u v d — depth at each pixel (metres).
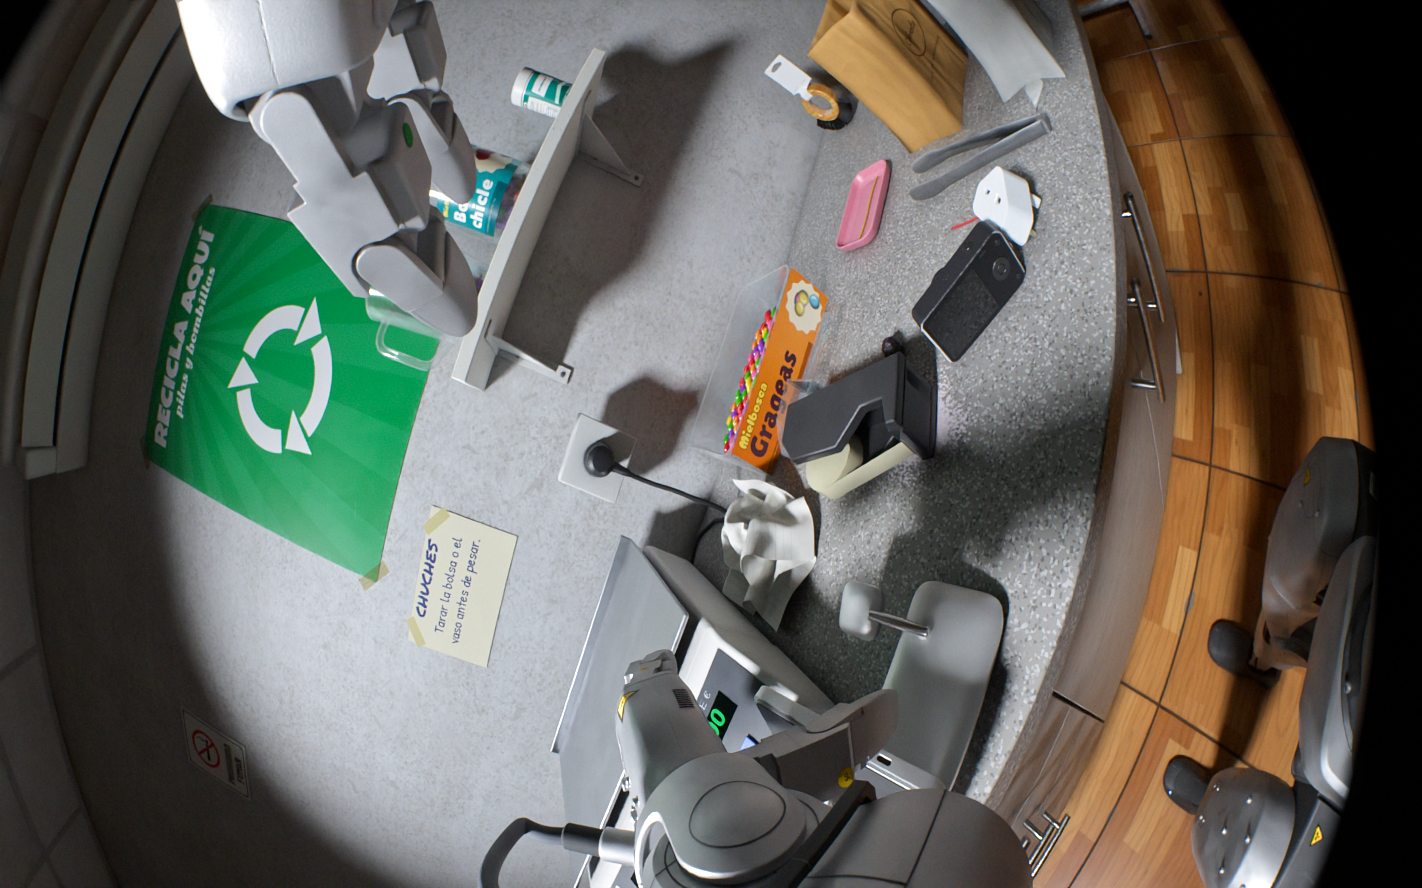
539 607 0.657
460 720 0.666
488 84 0.457
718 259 0.602
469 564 0.617
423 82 0.082
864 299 0.407
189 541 0.481
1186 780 0.223
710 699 0.356
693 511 0.680
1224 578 0.231
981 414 0.243
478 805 0.710
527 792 0.726
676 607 0.408
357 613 0.590
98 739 0.437
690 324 0.616
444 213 0.418
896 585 0.296
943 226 0.295
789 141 0.575
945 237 0.292
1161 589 0.389
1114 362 0.136
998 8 0.118
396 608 0.604
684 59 0.506
